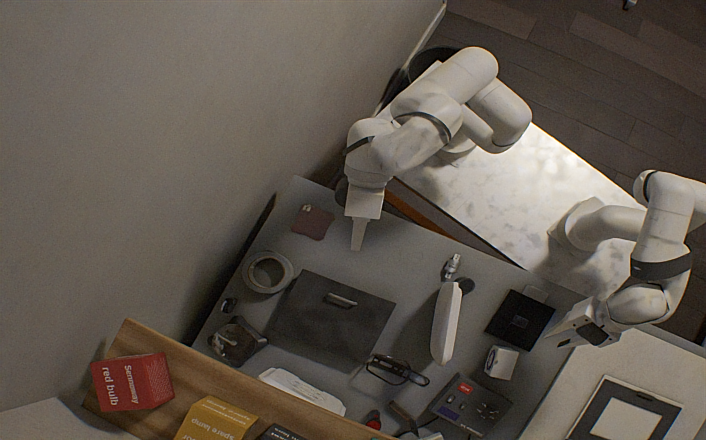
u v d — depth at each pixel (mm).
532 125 1472
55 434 726
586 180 1447
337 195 970
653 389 1294
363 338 1317
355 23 1316
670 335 1331
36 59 460
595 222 1200
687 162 2182
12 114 472
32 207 583
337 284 1335
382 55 1766
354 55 1473
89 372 960
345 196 971
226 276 1515
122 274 904
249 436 863
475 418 1277
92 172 667
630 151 2198
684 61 2239
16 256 595
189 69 749
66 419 799
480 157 1467
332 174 2100
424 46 2291
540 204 1445
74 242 710
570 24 2279
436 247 1387
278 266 1398
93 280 815
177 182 922
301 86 1229
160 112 744
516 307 1348
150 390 789
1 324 621
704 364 1294
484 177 1460
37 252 635
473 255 1381
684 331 2095
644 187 961
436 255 1384
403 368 1349
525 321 1345
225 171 1098
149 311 1108
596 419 1279
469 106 1025
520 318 1347
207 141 943
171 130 803
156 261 1013
